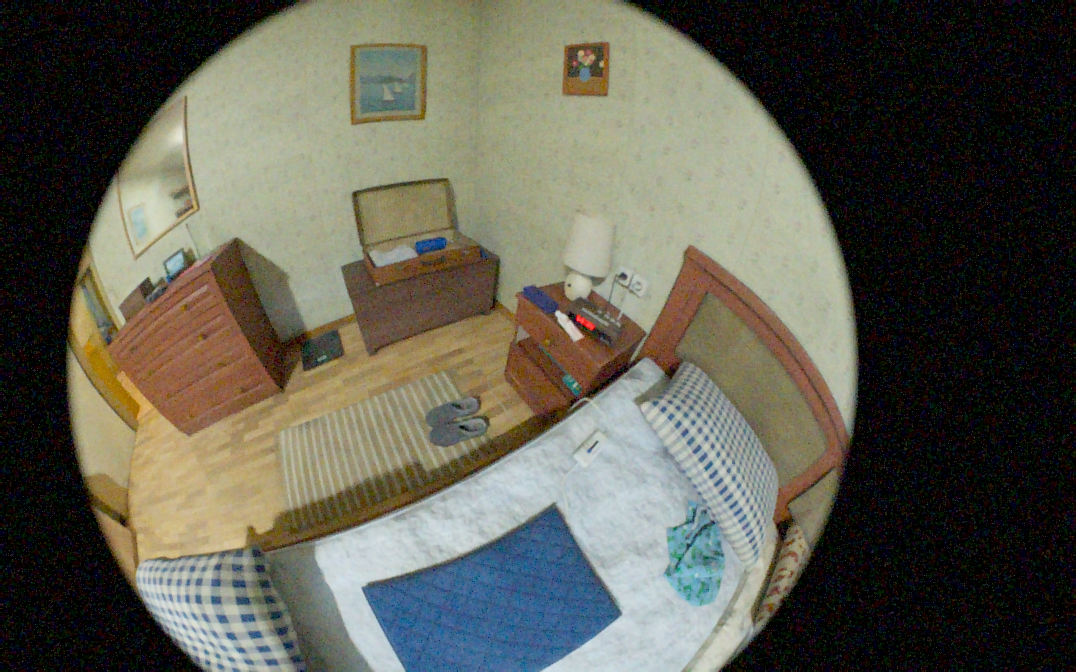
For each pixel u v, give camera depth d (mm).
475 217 1631
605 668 172
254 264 1053
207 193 585
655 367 761
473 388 1346
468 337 1619
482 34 532
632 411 629
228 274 786
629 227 729
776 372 311
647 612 248
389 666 212
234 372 969
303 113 624
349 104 714
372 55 505
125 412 666
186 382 776
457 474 1028
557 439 582
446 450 1099
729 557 251
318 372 1392
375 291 1216
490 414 1239
